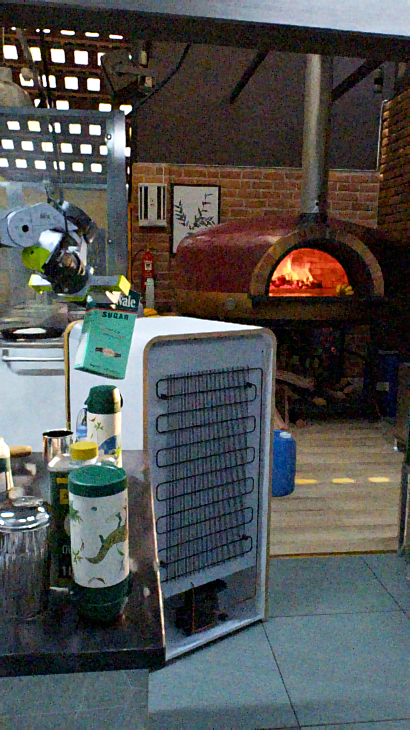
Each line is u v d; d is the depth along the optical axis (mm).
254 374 2182
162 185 6604
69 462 855
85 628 776
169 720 1821
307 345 5747
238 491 2211
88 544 757
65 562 851
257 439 2233
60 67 7421
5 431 2526
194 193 6835
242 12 2476
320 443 4670
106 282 1061
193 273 5258
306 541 3012
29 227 953
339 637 2240
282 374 5333
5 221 932
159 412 1957
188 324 2202
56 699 758
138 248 6783
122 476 768
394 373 5423
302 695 1935
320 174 4813
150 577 904
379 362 5433
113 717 771
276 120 6873
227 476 2169
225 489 2172
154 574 913
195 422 2051
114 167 2786
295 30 2533
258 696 1927
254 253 4844
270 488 2248
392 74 6939
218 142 6838
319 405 5171
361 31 2540
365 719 1837
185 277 5384
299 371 5849
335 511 3385
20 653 725
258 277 4724
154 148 6770
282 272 6588
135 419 1905
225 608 2223
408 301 5412
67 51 7203
